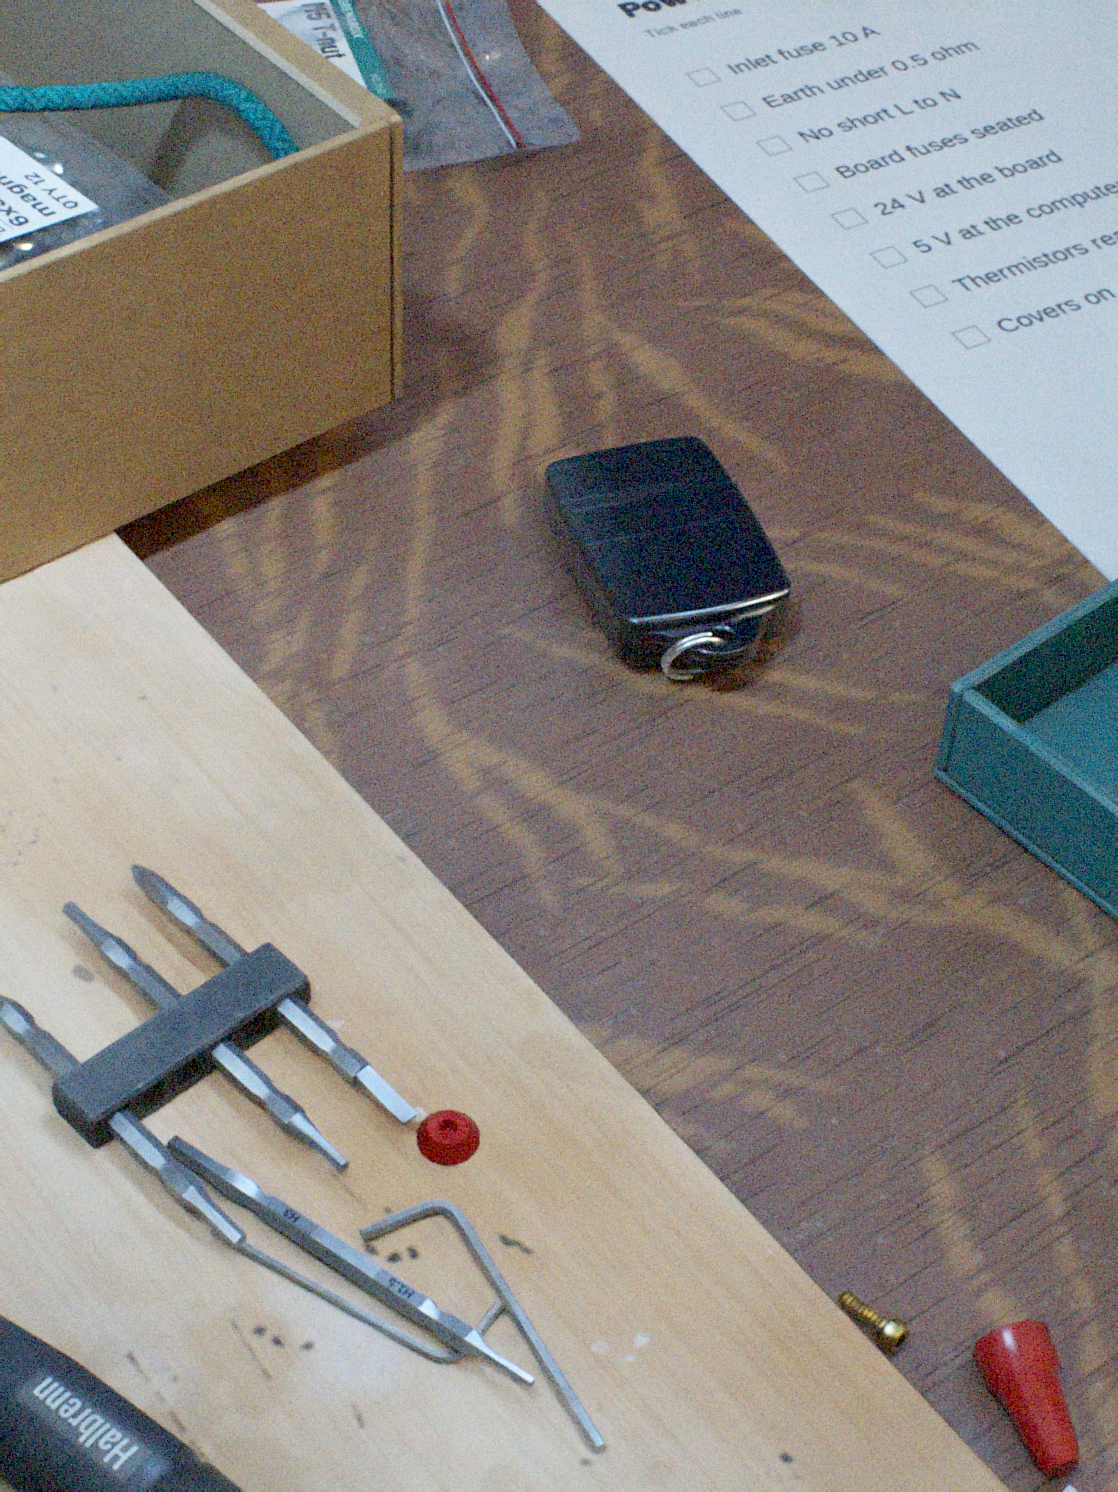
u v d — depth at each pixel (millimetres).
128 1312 431
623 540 558
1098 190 674
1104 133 692
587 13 720
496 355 620
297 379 564
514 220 656
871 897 513
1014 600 571
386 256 560
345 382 574
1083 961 504
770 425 607
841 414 611
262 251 536
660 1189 451
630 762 534
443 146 663
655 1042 487
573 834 521
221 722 520
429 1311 428
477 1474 414
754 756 537
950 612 568
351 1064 459
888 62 710
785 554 578
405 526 579
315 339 561
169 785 509
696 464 576
